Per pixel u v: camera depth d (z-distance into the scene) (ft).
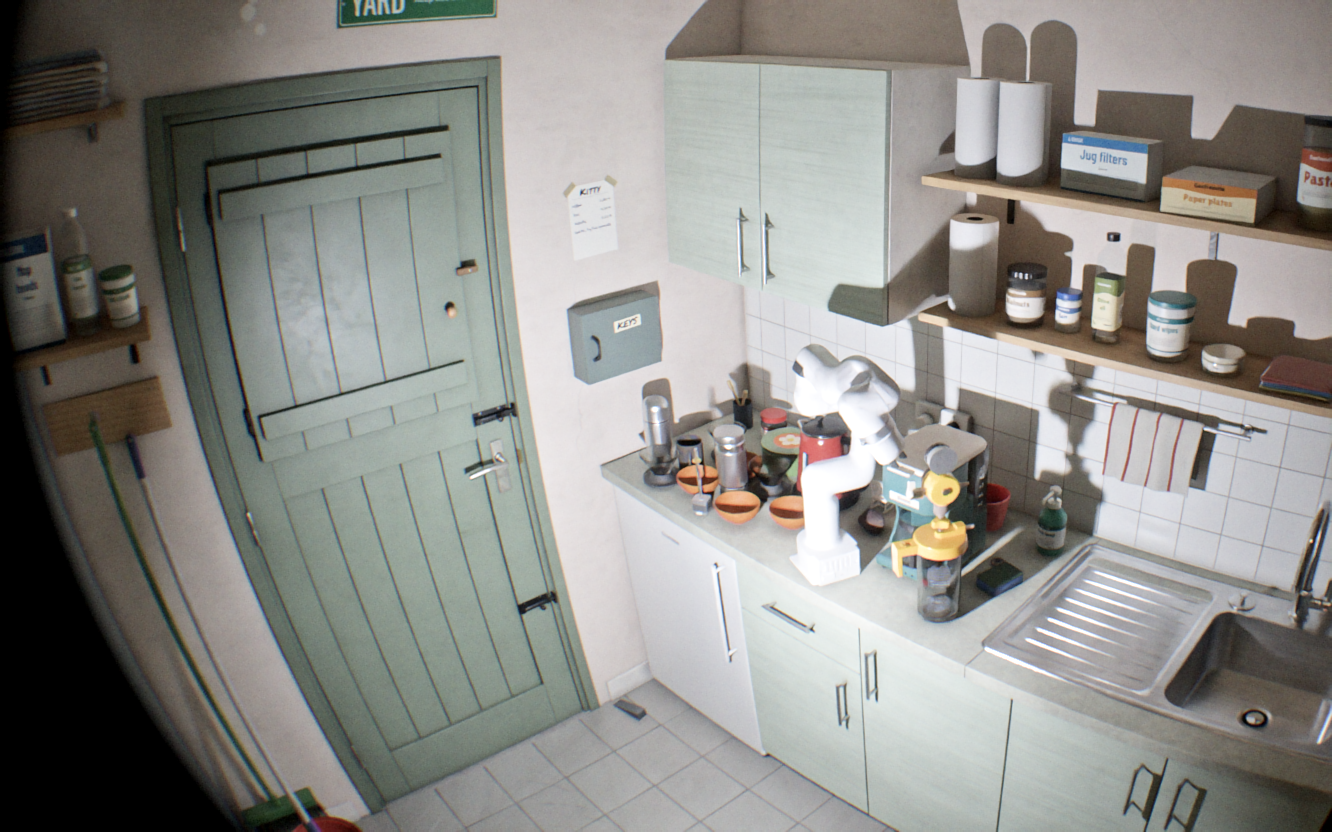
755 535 6.682
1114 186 5.884
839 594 5.974
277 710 4.478
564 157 6.956
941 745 5.549
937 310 6.759
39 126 2.552
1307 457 5.743
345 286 5.291
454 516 6.304
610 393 7.645
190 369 4.154
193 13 3.975
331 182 5.078
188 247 4.164
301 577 4.921
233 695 3.737
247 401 4.569
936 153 6.732
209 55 4.148
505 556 6.714
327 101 5.049
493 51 6.217
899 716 5.747
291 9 4.665
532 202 6.741
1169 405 6.343
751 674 6.795
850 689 6.013
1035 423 7.066
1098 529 6.856
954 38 7.001
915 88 6.401
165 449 3.943
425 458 6.044
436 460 6.137
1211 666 5.767
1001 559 6.493
